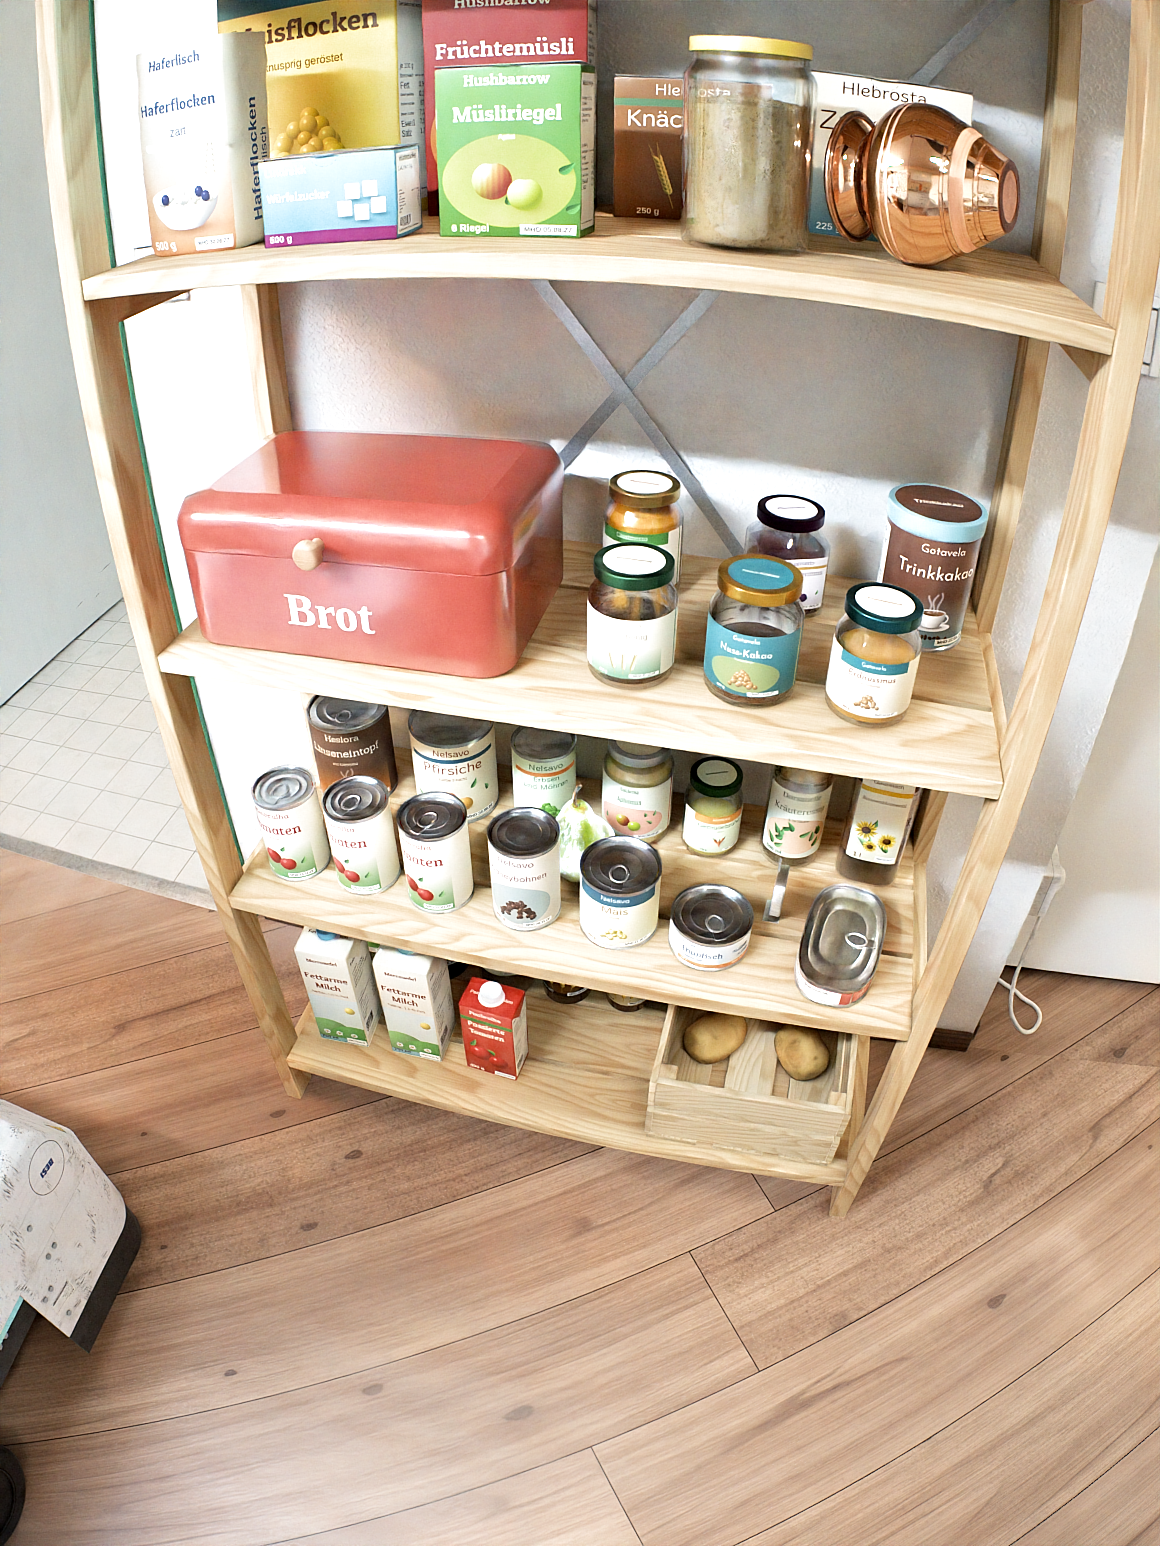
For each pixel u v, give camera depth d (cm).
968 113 59.9
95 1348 98.9
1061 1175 119.0
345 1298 108.8
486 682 83.1
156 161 63.8
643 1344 104.6
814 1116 107.5
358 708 115.8
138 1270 108.9
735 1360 102.4
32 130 167.1
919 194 53.0
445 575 77.6
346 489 80.1
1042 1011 142.6
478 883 110.1
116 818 179.8
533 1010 134.4
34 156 171.1
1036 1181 118.8
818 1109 106.6
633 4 69.4
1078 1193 116.3
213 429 107.3
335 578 80.3
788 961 100.0
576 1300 109.6
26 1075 132.0
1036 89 64.6
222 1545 80.3
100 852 172.2
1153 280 47.4
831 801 117.5
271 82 70.8
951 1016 135.1
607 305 88.6
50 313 194.8
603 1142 118.5
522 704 80.6
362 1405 97.3
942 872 119.6
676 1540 83.9
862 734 77.4
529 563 83.3
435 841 99.3
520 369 94.9
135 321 100.4
